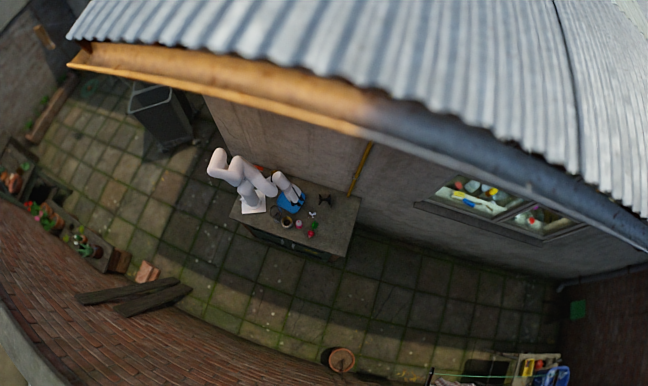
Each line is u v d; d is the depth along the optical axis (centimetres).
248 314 228.8
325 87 58.5
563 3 55.7
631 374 87.3
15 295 57.1
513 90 46.5
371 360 219.0
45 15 207.7
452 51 48.3
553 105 47.0
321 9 49.8
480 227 168.6
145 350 103.4
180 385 87.9
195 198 270.7
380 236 270.9
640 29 60.8
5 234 93.1
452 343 227.8
